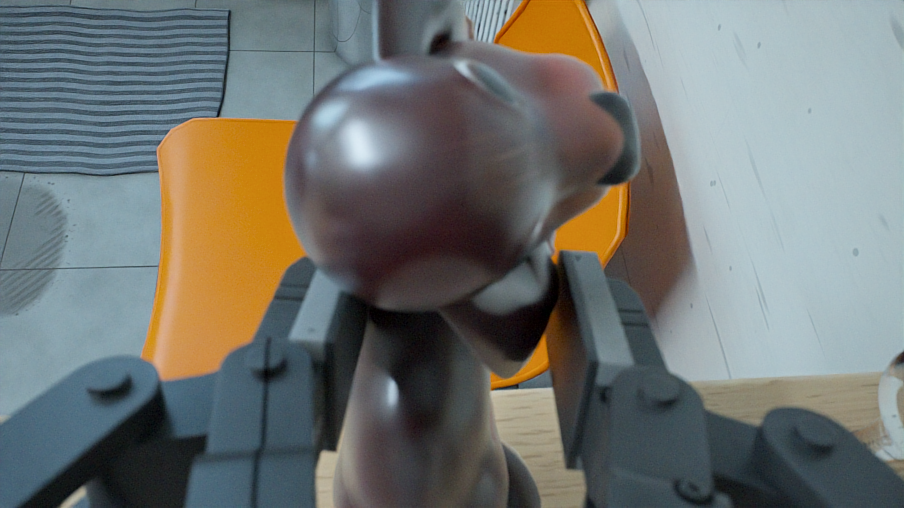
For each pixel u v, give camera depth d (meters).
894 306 0.376
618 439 0.081
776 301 0.483
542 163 0.089
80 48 1.581
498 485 0.155
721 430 0.091
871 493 0.076
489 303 0.100
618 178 0.098
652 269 0.686
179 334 0.799
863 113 0.396
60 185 1.402
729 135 0.538
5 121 1.458
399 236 0.085
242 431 0.078
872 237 0.391
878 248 0.387
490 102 0.085
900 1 0.367
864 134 0.395
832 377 0.252
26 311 1.263
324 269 0.096
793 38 0.457
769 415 0.087
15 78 1.518
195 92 1.550
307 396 0.084
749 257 0.515
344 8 1.503
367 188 0.084
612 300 0.110
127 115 1.500
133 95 1.529
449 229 0.084
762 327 0.500
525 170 0.086
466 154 0.082
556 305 0.126
